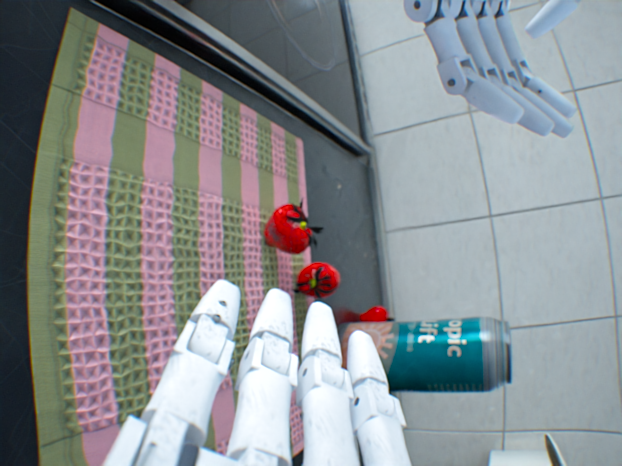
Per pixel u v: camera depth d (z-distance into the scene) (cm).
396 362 26.1
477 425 40.1
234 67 24.2
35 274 10.8
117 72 15.1
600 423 31.9
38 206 11.2
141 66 16.5
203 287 19.0
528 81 15.2
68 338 11.6
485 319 25.0
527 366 37.6
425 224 46.2
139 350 14.6
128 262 14.9
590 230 34.8
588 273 34.6
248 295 22.4
